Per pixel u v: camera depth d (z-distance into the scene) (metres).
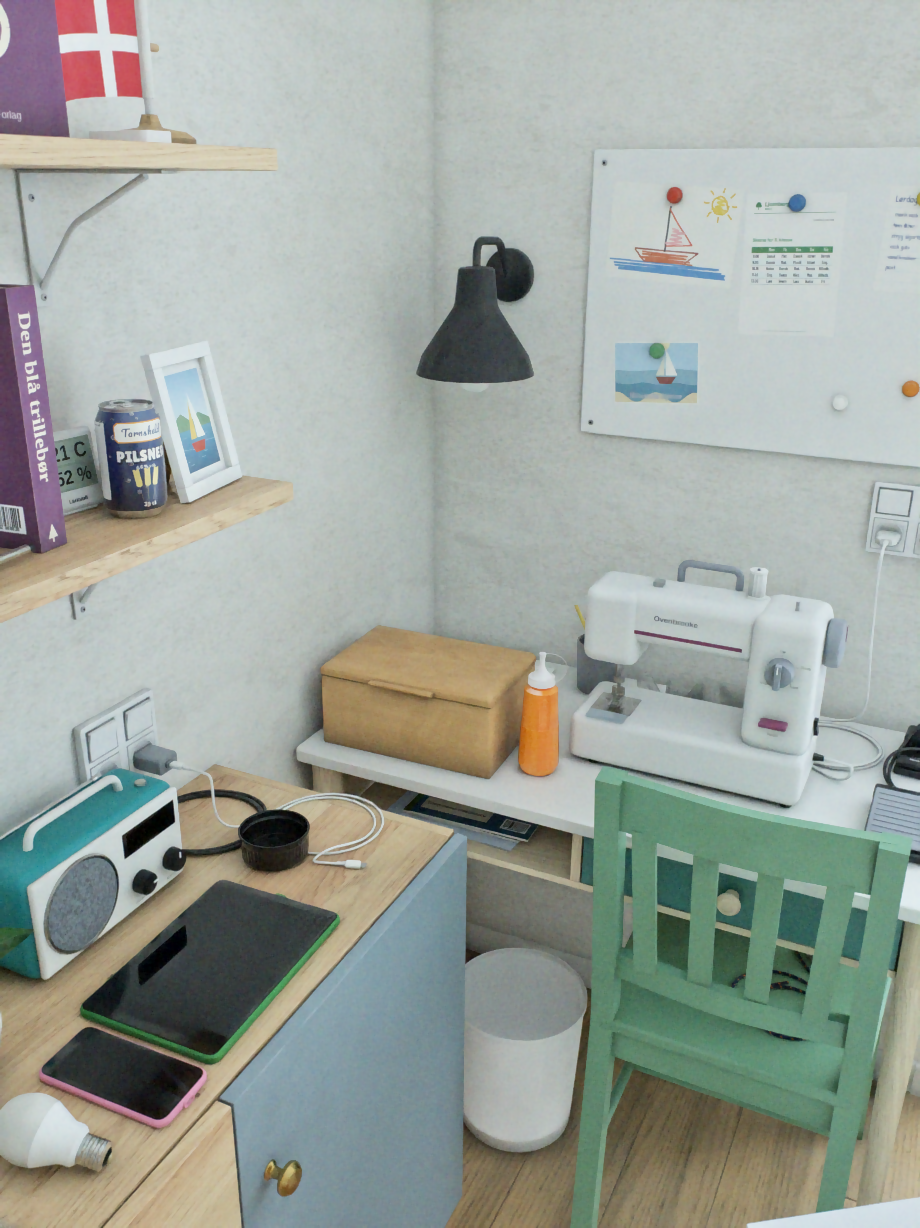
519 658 1.783
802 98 1.623
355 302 1.753
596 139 1.772
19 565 1.001
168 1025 1.097
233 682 1.626
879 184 1.604
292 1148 1.144
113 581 1.359
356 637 1.941
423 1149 1.495
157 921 1.270
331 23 1.571
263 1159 1.092
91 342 1.260
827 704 1.910
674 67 1.686
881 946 1.345
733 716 1.715
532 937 2.376
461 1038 1.558
